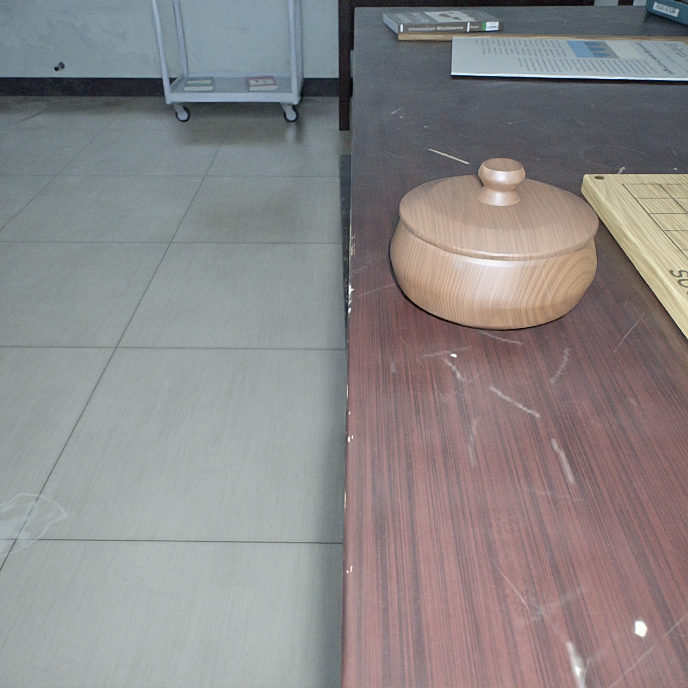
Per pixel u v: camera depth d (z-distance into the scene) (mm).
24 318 1822
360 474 325
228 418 1478
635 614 263
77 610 1091
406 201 438
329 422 1465
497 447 340
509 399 371
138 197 2519
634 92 902
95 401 1529
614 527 298
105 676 1001
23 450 1399
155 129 3210
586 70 978
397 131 770
